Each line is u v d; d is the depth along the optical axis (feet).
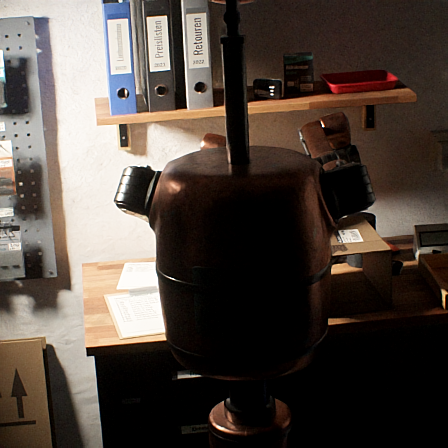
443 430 14.172
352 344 13.677
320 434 13.994
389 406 13.976
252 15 12.353
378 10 12.489
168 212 9.161
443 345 13.821
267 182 8.940
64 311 13.140
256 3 12.318
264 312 9.097
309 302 9.240
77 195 12.738
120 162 12.683
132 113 11.626
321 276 9.280
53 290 13.051
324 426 13.967
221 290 9.059
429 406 14.042
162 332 11.121
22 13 12.074
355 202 9.315
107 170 12.698
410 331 13.711
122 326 11.271
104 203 12.806
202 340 9.275
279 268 9.024
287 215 8.964
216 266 9.023
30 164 12.462
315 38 12.510
